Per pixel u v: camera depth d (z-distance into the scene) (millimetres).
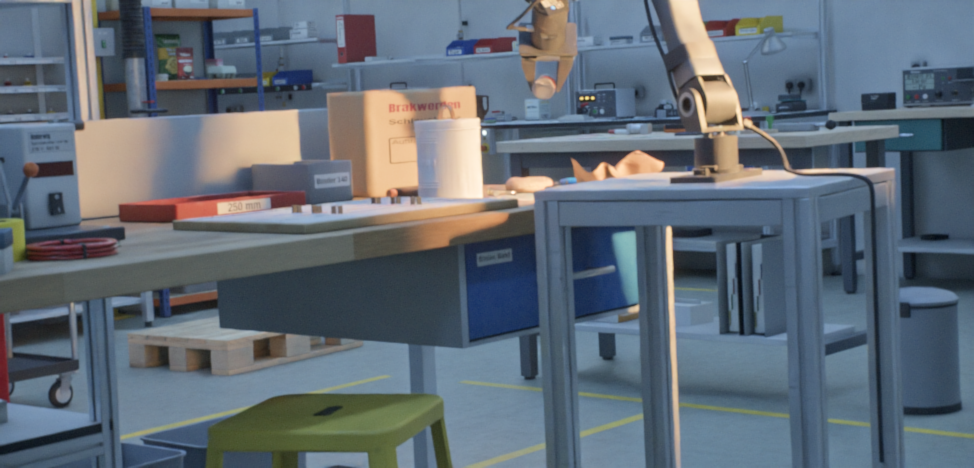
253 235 2376
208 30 9378
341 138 3172
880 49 8867
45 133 2421
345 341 7252
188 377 6730
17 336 8240
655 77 9812
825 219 2322
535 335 6281
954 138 7974
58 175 2439
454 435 5326
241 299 2932
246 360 6790
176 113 9241
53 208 2425
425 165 2841
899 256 8906
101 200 2894
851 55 8978
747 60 8577
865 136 5654
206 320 7356
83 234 2353
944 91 8288
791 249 2283
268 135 3178
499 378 6339
